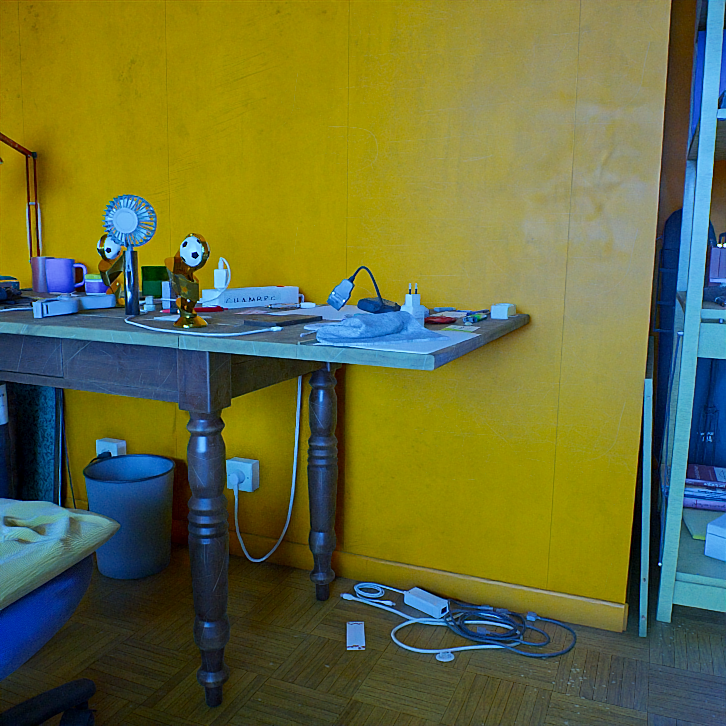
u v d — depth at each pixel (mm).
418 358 948
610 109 1468
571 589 1653
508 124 1552
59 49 1985
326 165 1729
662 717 1317
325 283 1777
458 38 1564
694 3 2540
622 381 1541
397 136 1651
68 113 2006
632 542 1954
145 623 1629
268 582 1844
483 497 1703
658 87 1427
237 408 1933
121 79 1920
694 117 1996
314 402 1652
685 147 2625
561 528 1641
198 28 1807
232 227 1855
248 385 1331
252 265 1849
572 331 1566
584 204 1517
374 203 1697
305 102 1725
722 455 2521
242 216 1839
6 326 1255
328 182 1734
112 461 1973
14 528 884
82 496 2205
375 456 1796
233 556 1994
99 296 1439
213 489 1249
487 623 1648
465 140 1593
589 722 1303
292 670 1459
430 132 1620
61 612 869
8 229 2159
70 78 1985
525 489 1660
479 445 1687
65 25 1965
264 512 1951
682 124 2617
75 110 1995
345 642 1567
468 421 1689
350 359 989
